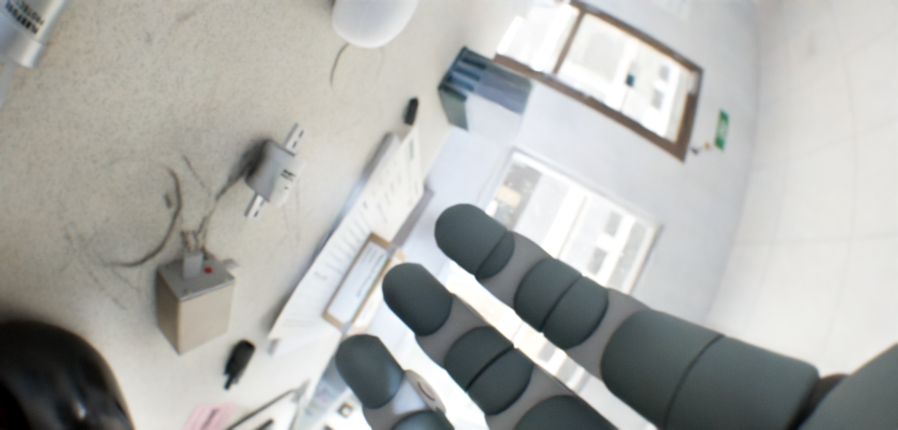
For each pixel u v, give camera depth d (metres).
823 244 0.758
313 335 0.355
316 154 0.225
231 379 0.195
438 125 0.485
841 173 0.725
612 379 0.063
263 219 0.195
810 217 0.910
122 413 0.051
